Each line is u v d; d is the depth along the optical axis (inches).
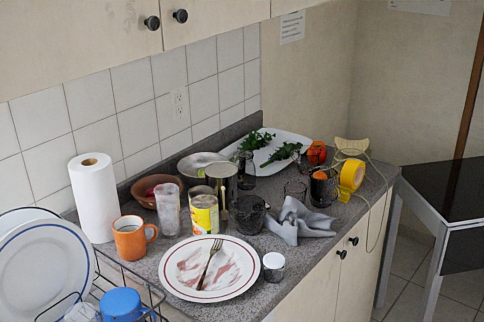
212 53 63.50
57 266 38.89
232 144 70.00
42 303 38.27
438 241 64.69
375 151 103.98
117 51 35.69
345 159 58.82
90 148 52.21
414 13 86.90
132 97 54.83
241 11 45.72
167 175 58.61
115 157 55.44
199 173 62.10
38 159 47.47
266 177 62.62
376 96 98.63
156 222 54.31
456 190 68.48
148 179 58.47
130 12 35.57
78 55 33.16
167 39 39.30
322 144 67.78
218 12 43.20
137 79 54.64
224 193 54.75
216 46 63.72
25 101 44.56
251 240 50.90
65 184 50.95
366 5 92.22
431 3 84.00
